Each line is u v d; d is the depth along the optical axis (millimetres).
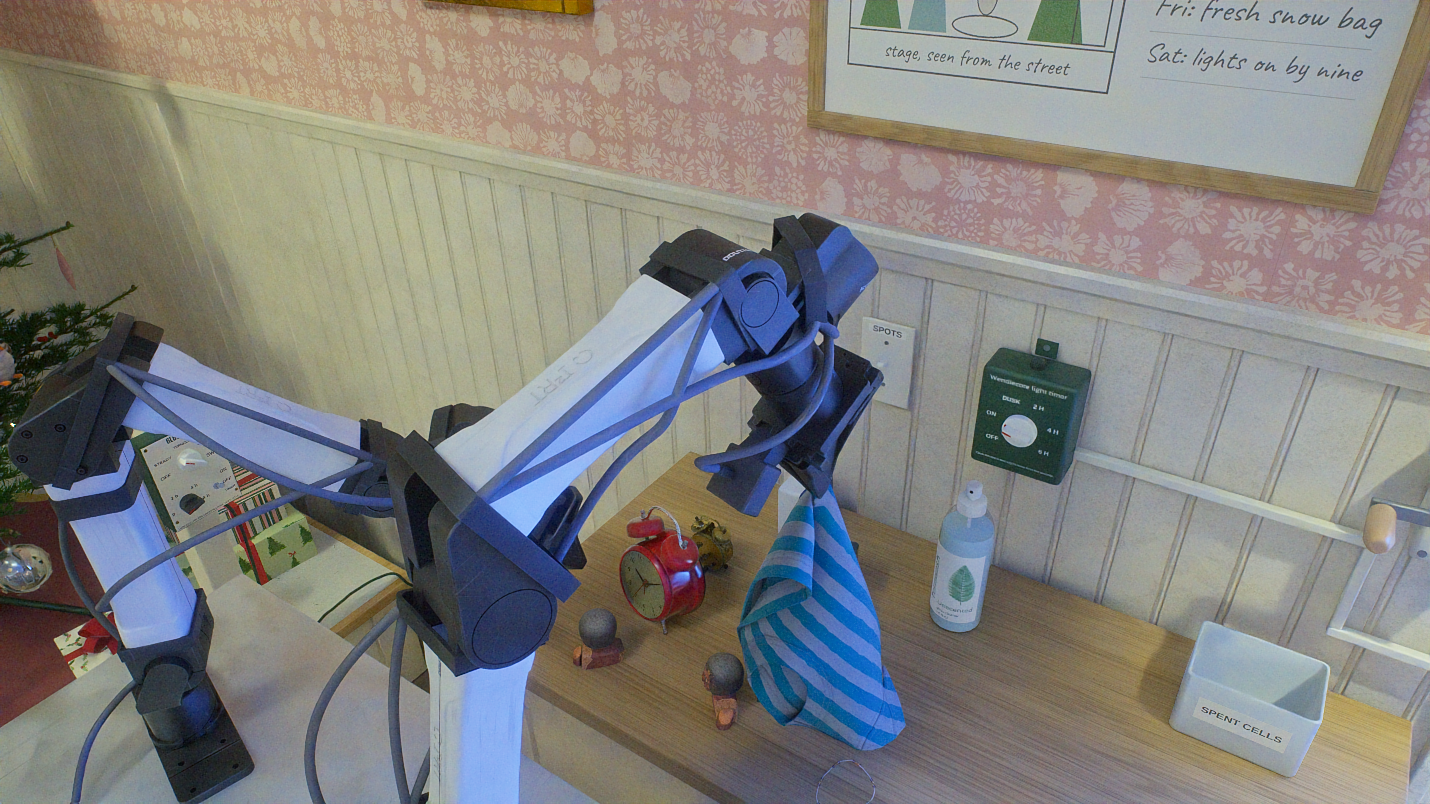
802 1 1014
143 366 731
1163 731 969
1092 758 944
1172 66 831
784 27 1040
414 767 913
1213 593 1060
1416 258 802
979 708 1001
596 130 1270
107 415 725
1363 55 750
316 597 2005
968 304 1067
